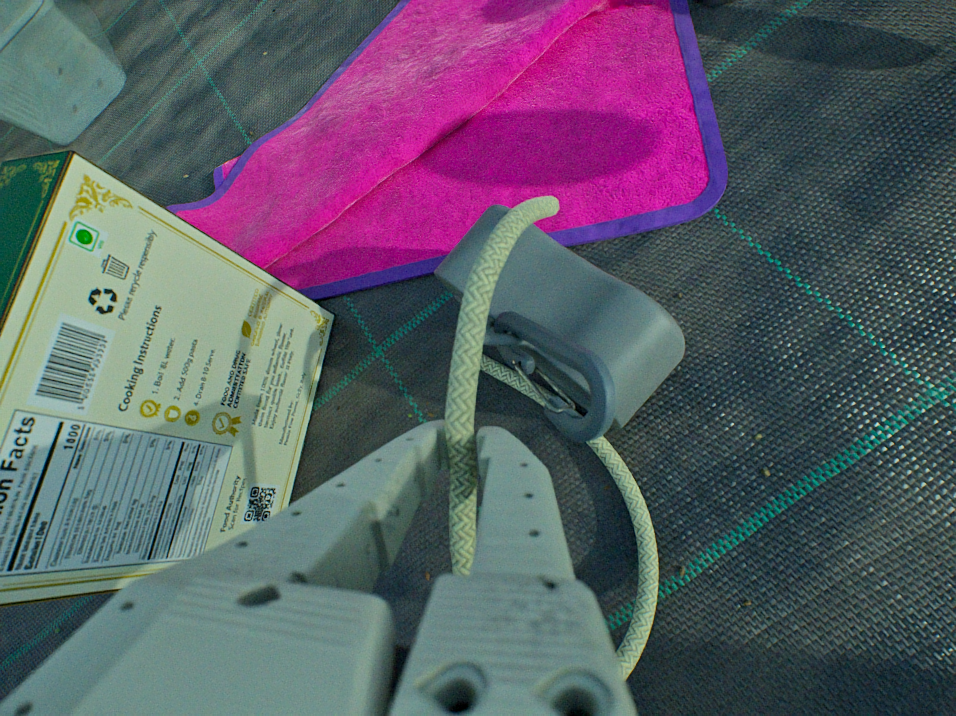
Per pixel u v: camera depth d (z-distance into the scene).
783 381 0.176
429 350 0.231
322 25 0.327
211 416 0.191
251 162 0.298
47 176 0.140
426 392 0.225
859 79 0.195
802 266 0.184
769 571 0.163
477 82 0.246
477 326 0.109
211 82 0.355
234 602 0.051
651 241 0.208
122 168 0.367
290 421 0.231
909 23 0.193
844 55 0.199
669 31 0.229
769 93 0.206
